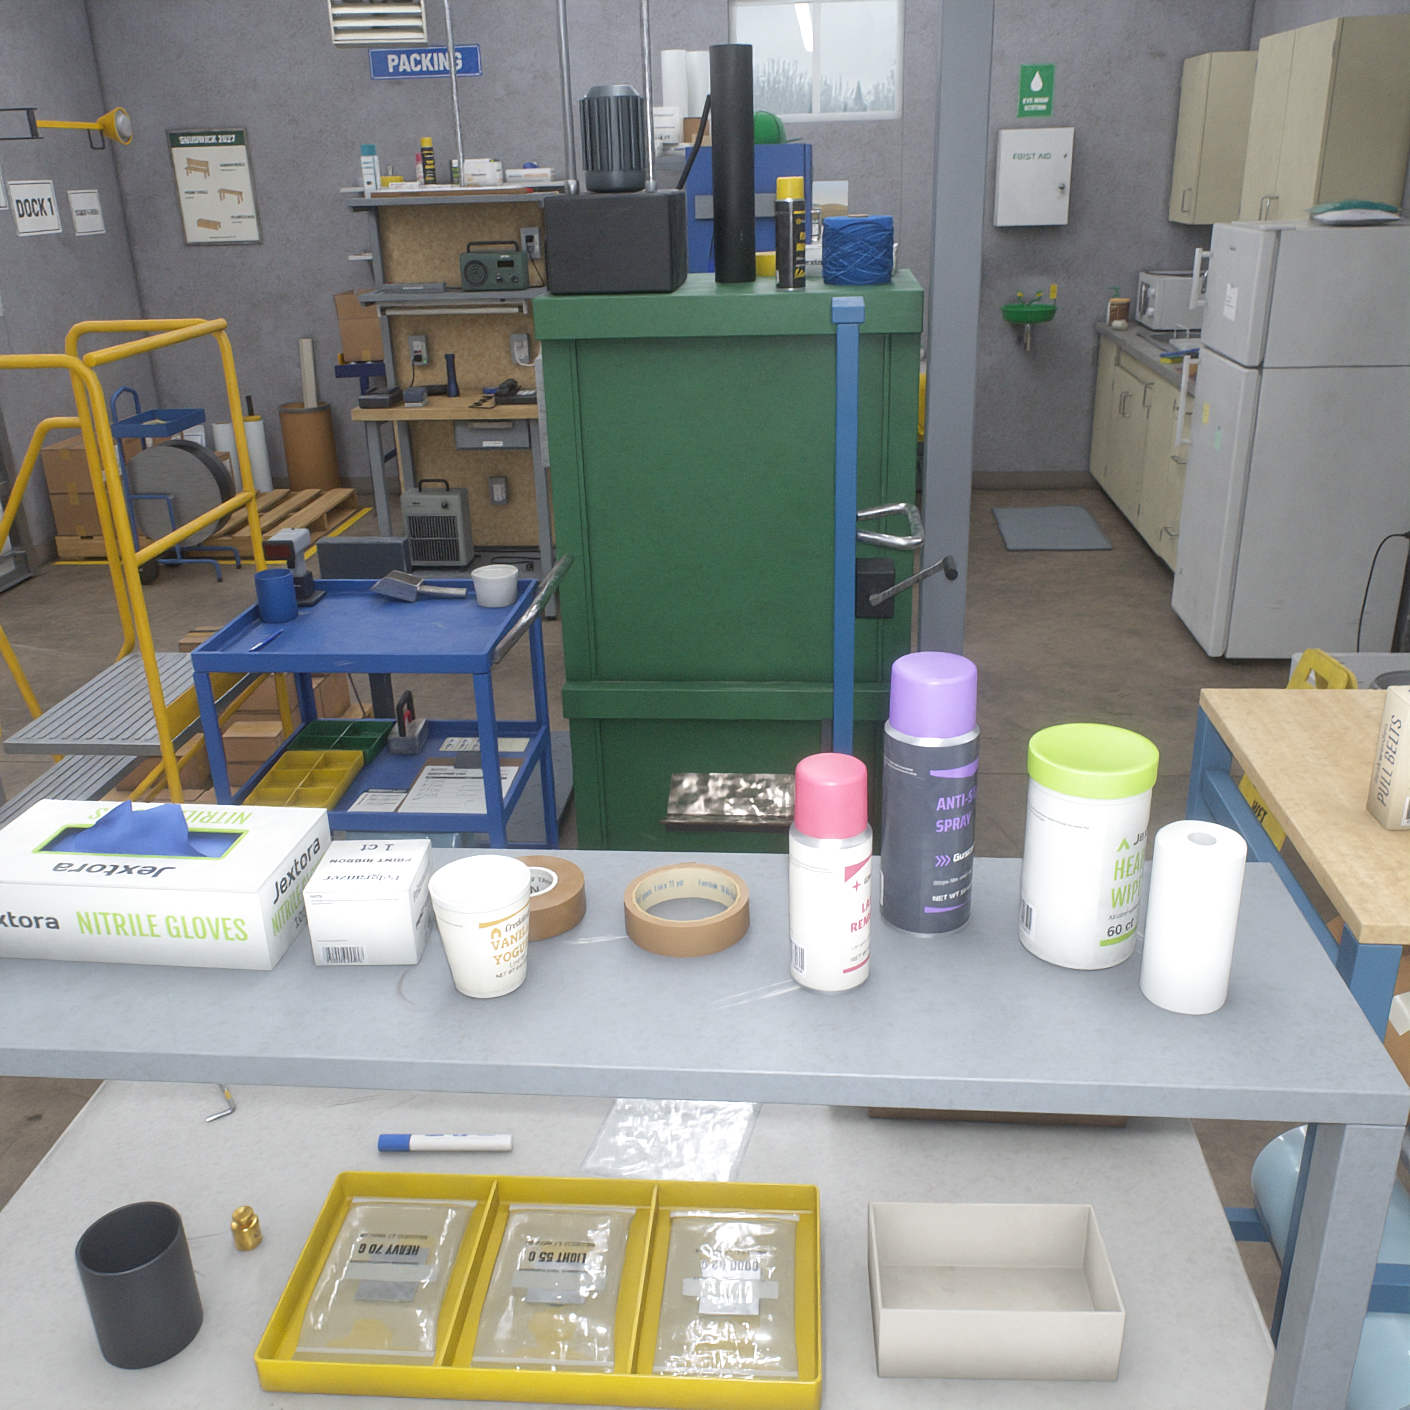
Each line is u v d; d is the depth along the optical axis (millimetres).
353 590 3064
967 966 920
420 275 5562
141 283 7550
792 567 3188
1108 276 7077
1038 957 928
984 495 7434
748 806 2938
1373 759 1213
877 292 2865
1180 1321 1076
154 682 2617
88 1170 1277
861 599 2654
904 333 2950
